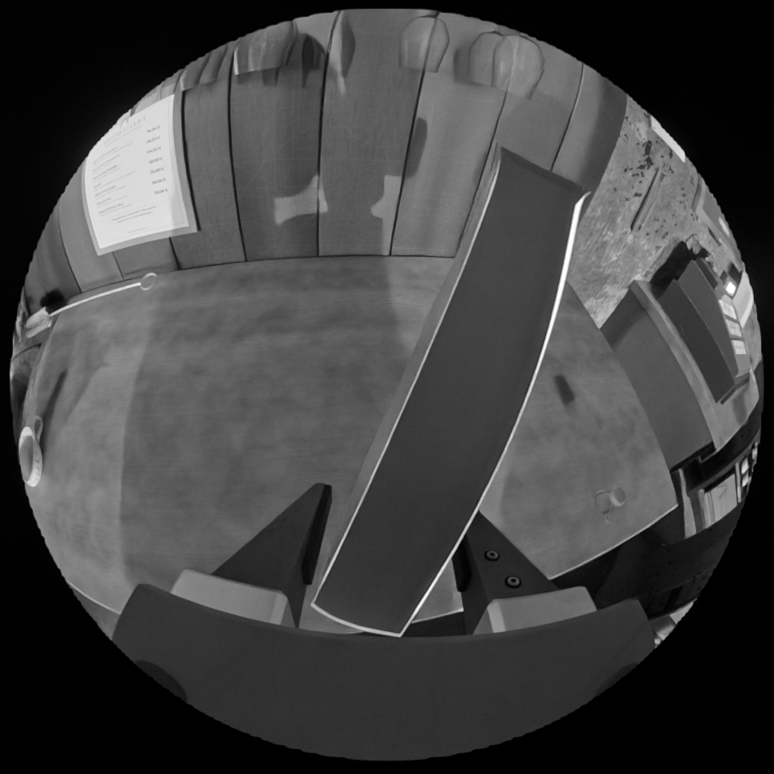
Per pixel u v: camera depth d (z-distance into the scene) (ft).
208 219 1.527
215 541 0.982
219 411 1.266
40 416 1.022
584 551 1.113
